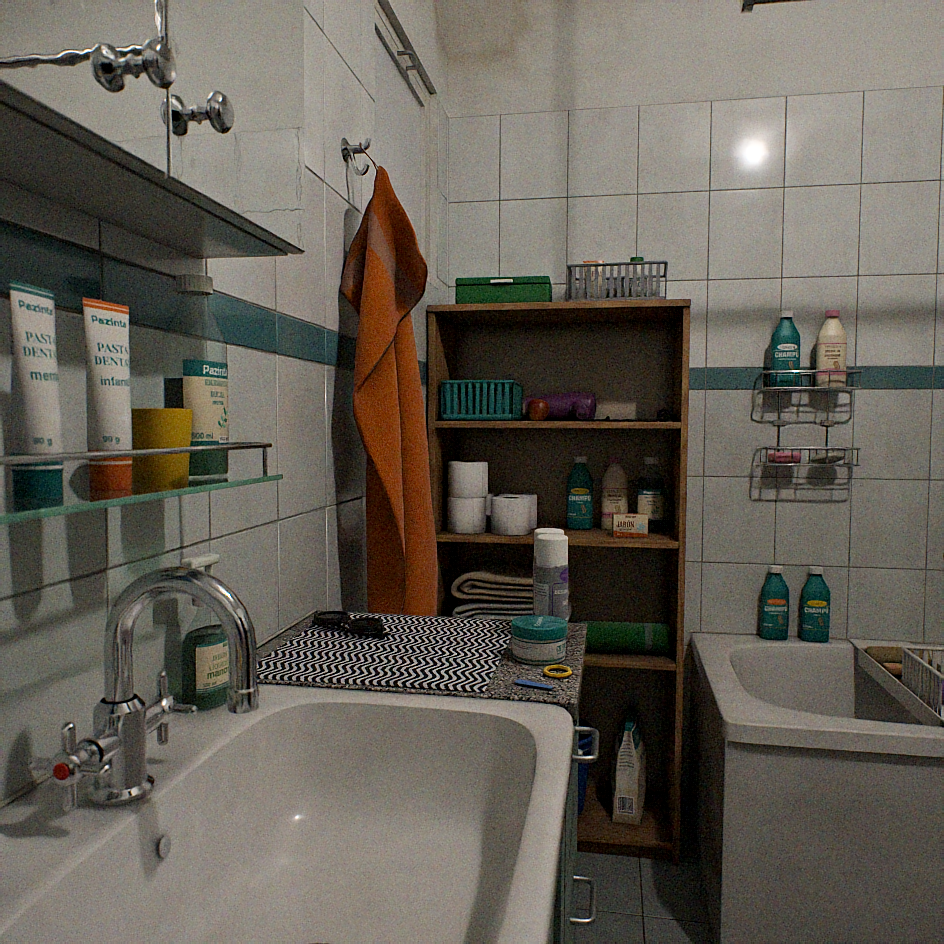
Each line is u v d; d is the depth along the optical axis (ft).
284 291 3.919
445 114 7.522
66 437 2.371
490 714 2.854
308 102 4.188
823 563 7.309
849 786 5.163
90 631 2.494
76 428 2.415
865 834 5.162
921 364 7.069
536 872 1.823
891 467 7.160
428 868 2.613
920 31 6.937
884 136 7.021
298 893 2.486
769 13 7.146
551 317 7.149
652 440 7.506
